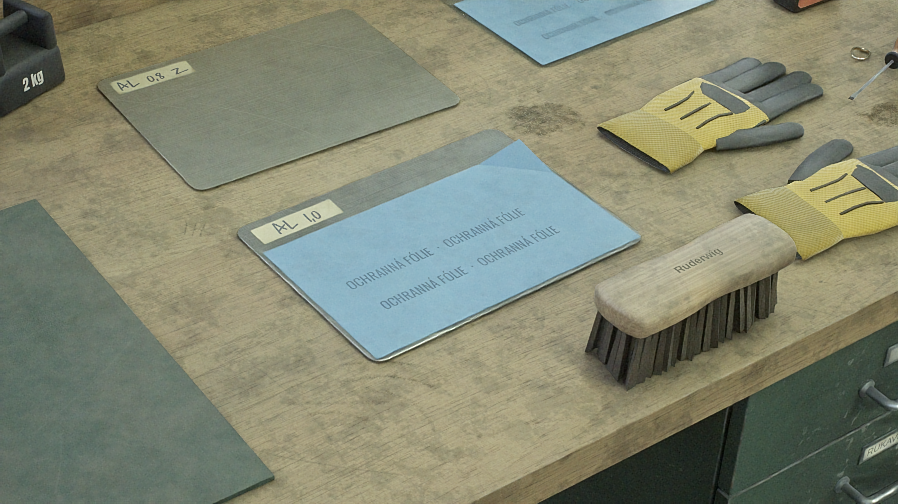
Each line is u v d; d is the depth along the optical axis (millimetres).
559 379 1381
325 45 1776
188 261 1483
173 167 1590
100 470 1272
